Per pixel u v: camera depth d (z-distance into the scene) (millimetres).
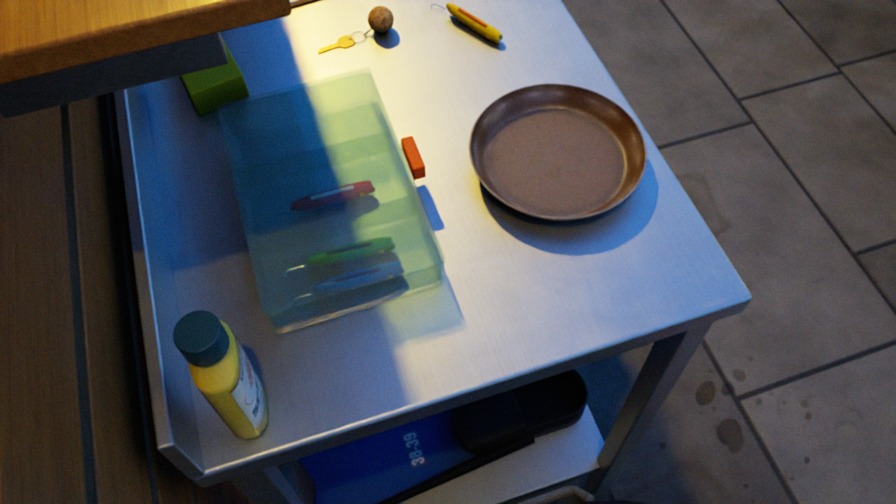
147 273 704
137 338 734
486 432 1299
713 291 787
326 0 1054
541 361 746
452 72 971
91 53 408
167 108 944
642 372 998
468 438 1299
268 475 777
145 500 609
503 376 739
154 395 637
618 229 832
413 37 1008
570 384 1406
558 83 914
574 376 1375
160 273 748
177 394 674
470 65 977
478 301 785
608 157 881
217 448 703
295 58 990
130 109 832
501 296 788
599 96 904
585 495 1049
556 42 999
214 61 548
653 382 971
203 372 605
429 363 747
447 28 1017
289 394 731
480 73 969
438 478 1302
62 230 600
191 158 898
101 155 789
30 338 479
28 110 529
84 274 623
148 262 712
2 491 388
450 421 1369
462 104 939
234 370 613
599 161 878
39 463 440
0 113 537
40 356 486
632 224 835
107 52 411
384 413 719
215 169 888
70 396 517
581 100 916
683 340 855
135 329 739
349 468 1326
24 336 471
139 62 528
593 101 910
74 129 715
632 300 782
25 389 450
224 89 922
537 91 917
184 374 724
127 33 406
